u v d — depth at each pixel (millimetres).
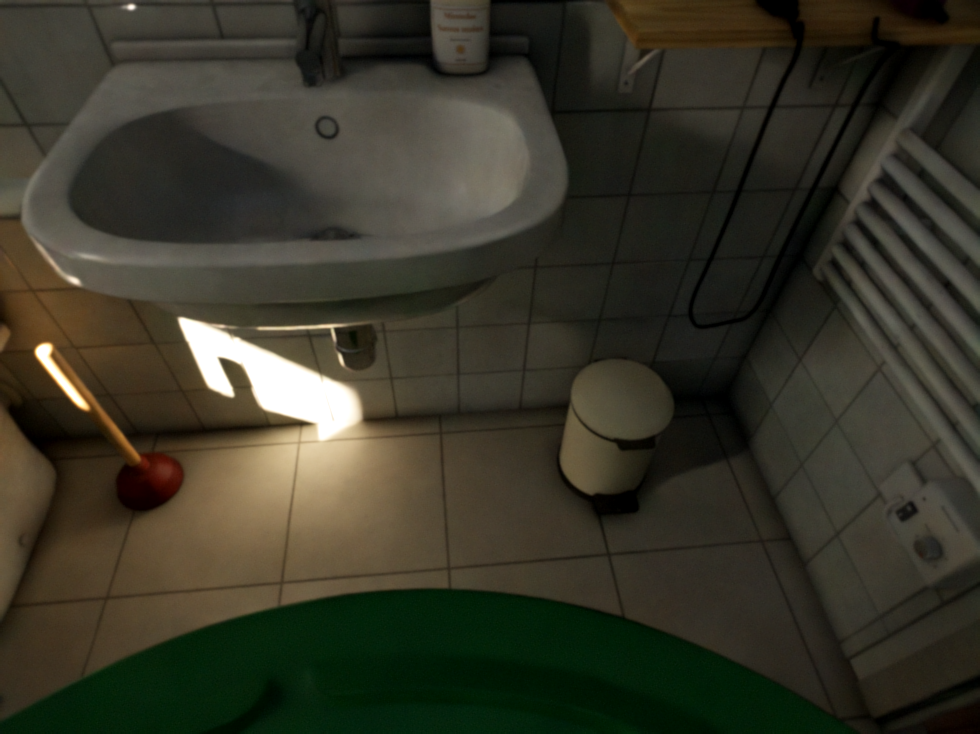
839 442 1084
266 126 741
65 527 1237
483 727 277
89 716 276
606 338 1296
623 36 823
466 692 279
